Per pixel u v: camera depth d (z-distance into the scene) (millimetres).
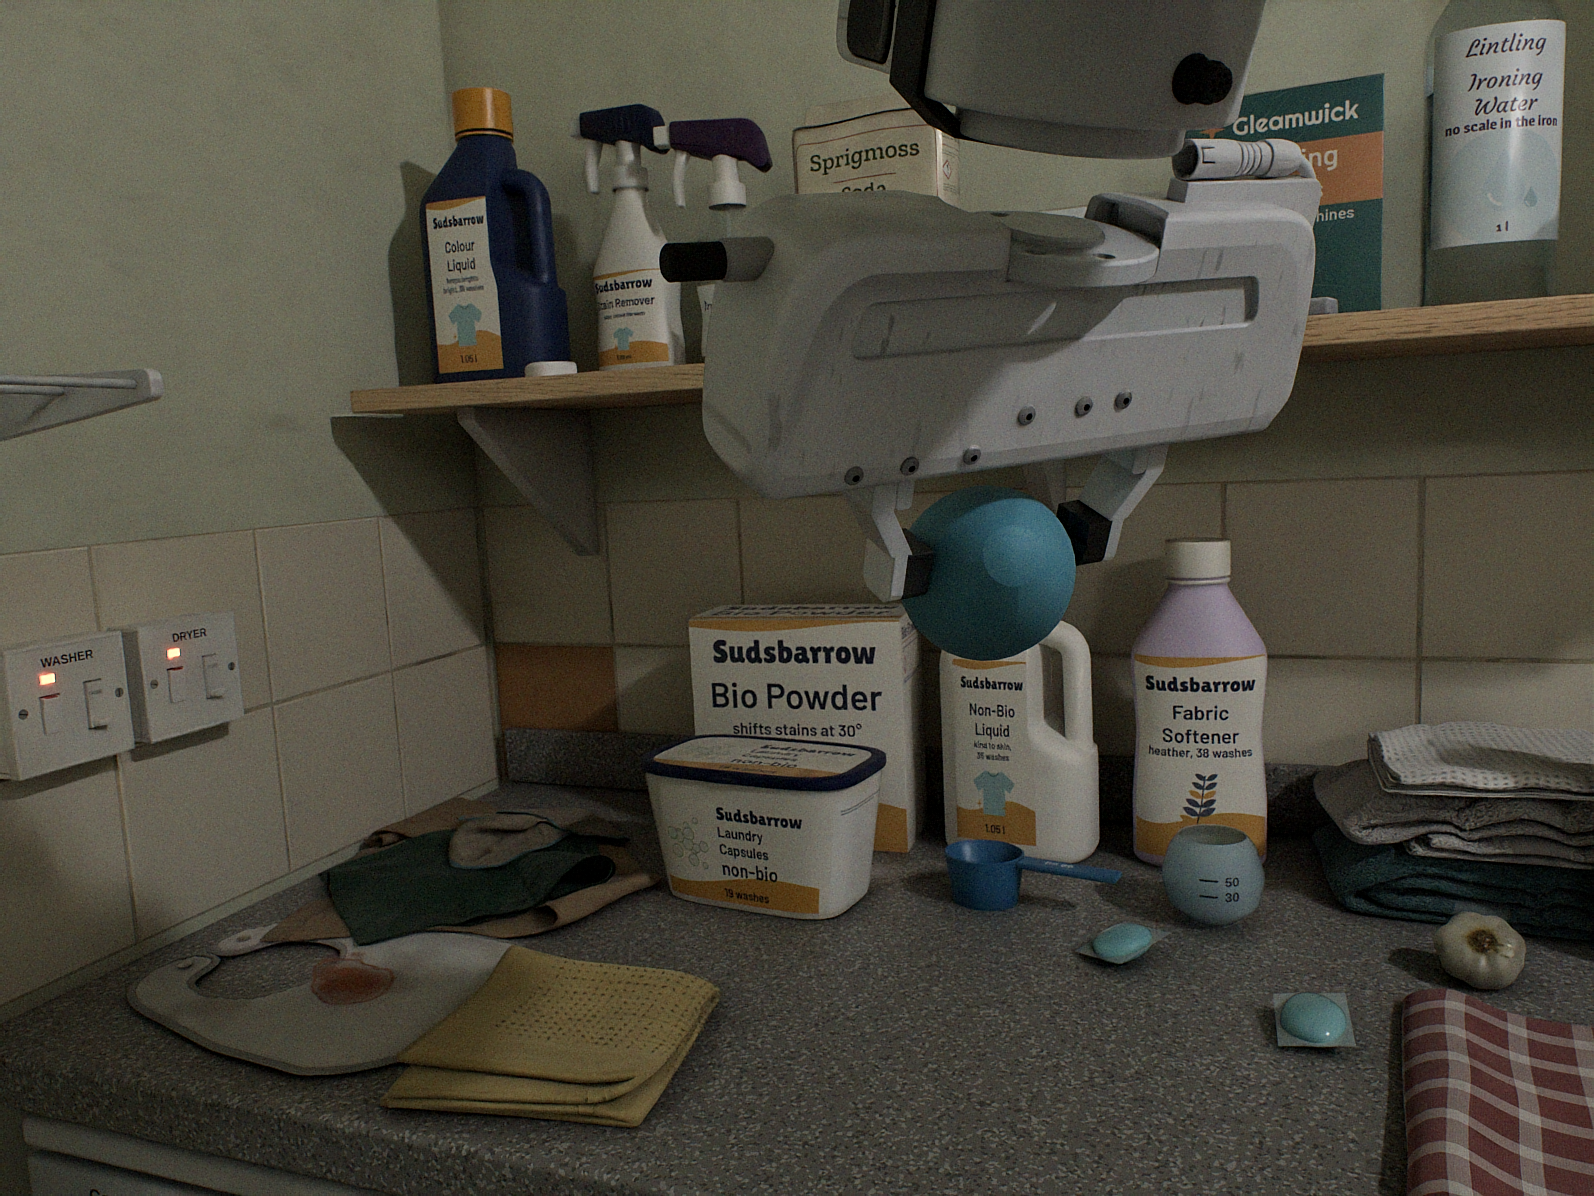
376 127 1141
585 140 1188
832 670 1018
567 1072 635
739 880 901
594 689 1269
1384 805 836
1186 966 778
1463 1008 671
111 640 840
